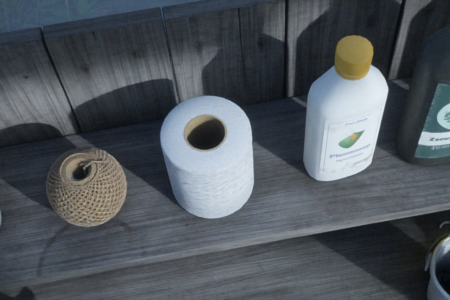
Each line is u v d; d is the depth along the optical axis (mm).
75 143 908
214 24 785
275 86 903
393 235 1302
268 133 903
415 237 1299
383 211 844
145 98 878
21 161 899
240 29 800
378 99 744
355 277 1267
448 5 827
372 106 747
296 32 822
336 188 861
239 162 766
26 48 768
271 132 903
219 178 769
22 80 811
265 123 910
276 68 872
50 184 801
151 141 904
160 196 866
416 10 825
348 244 1298
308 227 839
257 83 892
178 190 819
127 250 835
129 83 848
